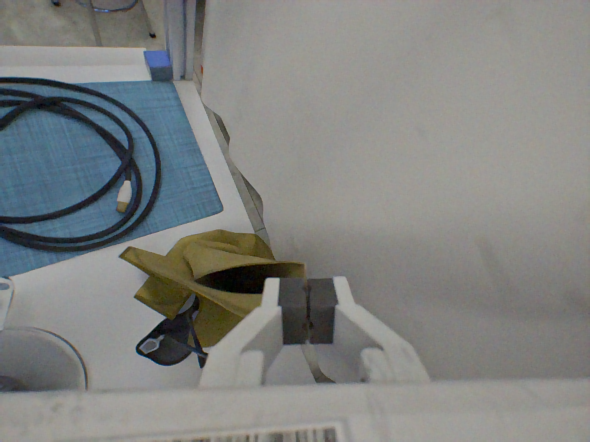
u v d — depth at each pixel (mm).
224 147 1310
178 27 309
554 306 120
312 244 274
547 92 91
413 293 189
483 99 106
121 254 300
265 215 382
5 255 262
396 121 142
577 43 81
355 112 173
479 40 100
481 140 112
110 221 307
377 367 58
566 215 105
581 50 81
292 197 281
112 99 333
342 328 78
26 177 283
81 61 339
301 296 83
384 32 144
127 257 304
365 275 229
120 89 347
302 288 88
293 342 86
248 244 361
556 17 82
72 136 311
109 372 276
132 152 325
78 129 315
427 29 121
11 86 297
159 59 355
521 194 111
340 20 163
